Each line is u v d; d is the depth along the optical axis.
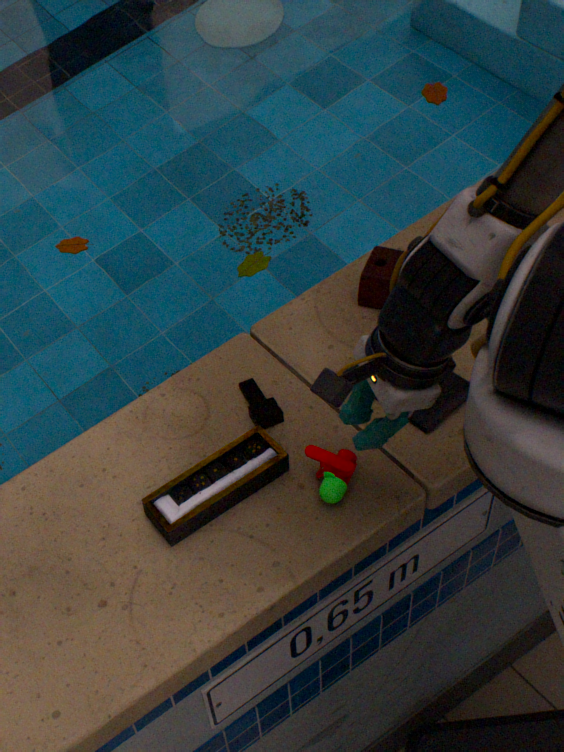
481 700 1.696
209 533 1.019
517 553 1.369
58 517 1.066
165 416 1.121
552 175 0.711
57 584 1.017
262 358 1.144
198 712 1.102
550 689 1.686
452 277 0.768
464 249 0.757
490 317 0.561
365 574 1.109
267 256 1.419
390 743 1.612
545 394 0.544
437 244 0.774
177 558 1.008
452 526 1.158
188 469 1.036
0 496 1.097
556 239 0.529
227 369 1.144
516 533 1.303
